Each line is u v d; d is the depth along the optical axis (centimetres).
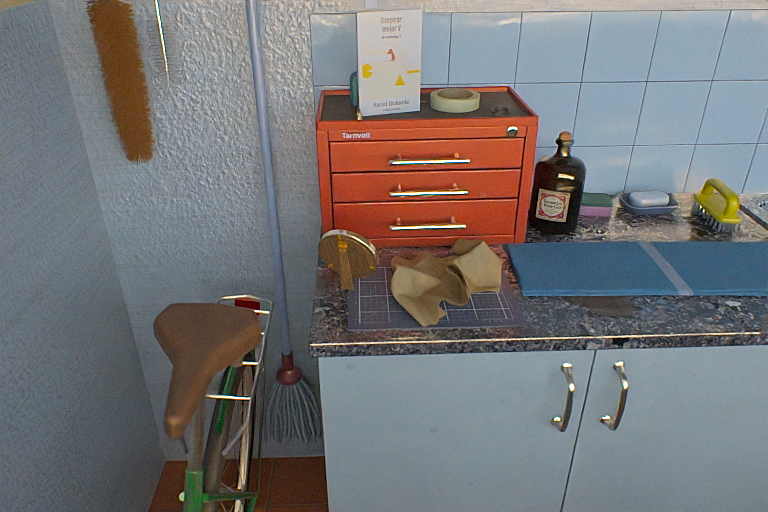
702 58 132.9
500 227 123.5
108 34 118.3
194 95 133.2
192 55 129.0
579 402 109.2
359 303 106.3
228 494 109.9
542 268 115.4
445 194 114.5
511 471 117.5
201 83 132.0
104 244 146.9
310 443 186.8
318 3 124.9
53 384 121.4
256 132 137.8
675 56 132.5
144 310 160.4
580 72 133.5
